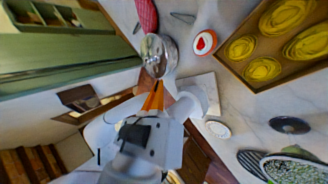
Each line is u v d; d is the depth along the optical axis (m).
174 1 0.294
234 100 0.303
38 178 1.761
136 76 2.371
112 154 0.247
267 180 0.335
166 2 0.314
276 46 0.191
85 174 0.134
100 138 0.239
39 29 1.562
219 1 0.222
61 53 1.355
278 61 0.198
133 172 0.085
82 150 2.849
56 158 2.391
